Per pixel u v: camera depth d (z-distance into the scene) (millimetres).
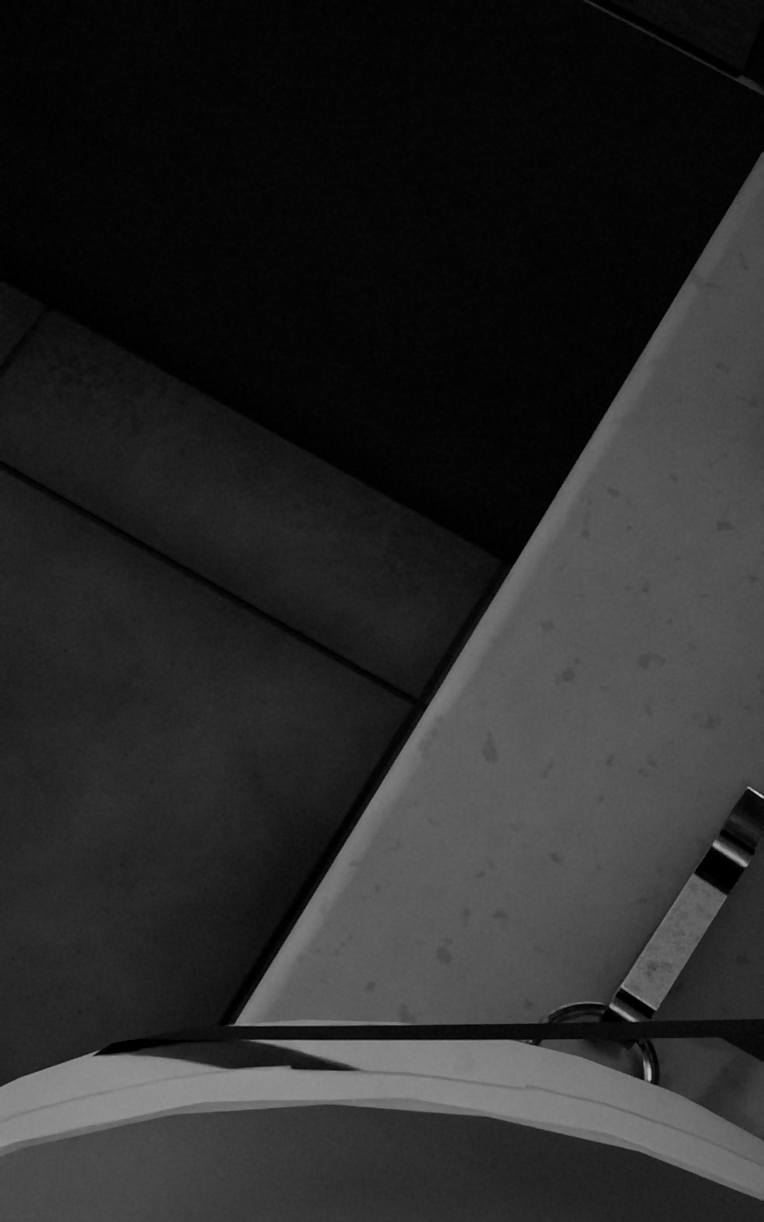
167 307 1277
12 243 1308
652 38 909
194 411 1328
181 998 1186
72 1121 97
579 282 1066
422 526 1315
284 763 1246
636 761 527
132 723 1245
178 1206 85
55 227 1269
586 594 543
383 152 1062
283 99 1068
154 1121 94
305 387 1270
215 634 1272
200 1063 137
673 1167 94
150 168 1173
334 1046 139
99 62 1119
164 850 1218
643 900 513
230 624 1276
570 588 543
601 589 544
